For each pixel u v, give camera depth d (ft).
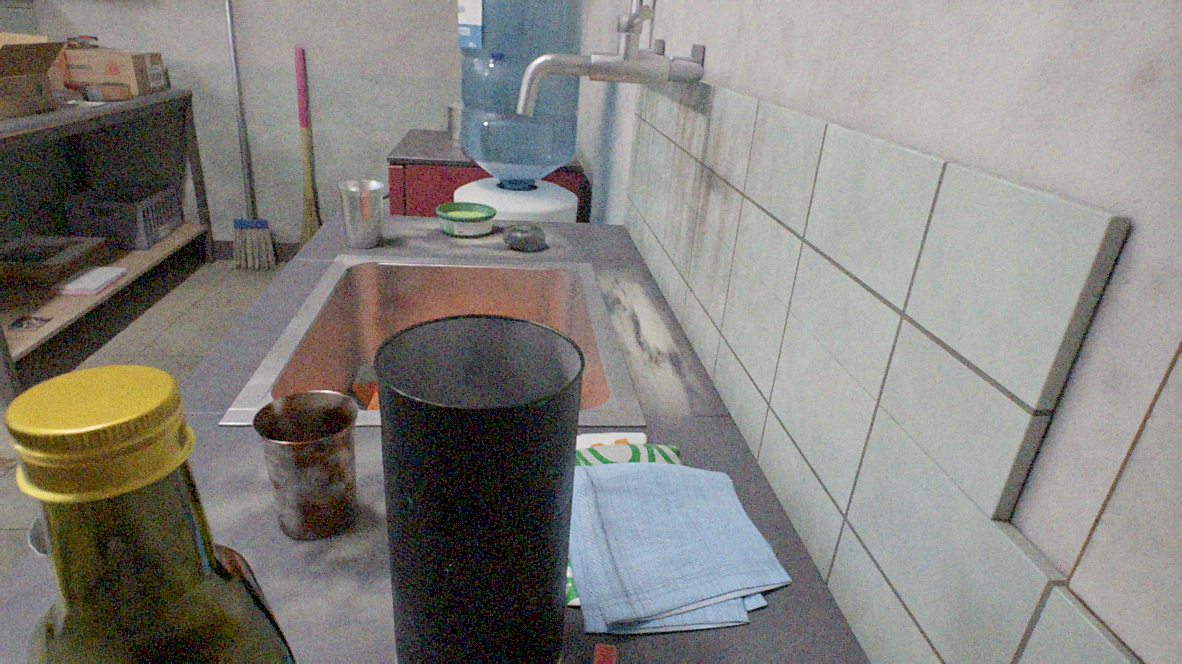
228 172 10.444
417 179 5.951
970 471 1.114
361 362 3.454
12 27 8.900
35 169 9.339
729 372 2.300
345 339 3.174
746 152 2.179
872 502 1.404
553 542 1.139
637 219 3.924
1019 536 1.038
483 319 1.241
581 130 7.237
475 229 3.826
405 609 1.160
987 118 1.148
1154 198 0.854
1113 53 0.916
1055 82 1.009
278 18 9.668
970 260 1.125
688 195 2.853
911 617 1.264
